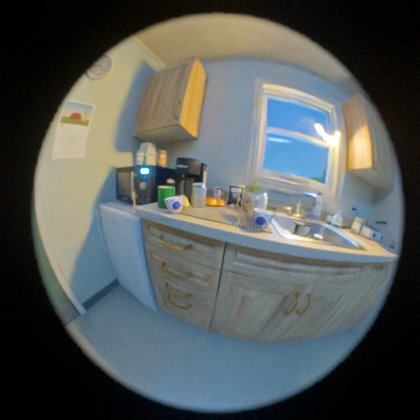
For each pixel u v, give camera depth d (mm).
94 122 370
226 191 918
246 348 508
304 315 370
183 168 605
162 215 400
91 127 365
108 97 366
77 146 315
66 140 210
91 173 492
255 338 493
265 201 455
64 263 280
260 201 450
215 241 406
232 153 856
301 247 288
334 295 312
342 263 279
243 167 858
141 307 688
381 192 360
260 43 322
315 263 318
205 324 564
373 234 347
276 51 357
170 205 406
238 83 683
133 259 549
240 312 460
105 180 626
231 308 475
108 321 418
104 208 559
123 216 493
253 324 461
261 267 387
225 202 907
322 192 704
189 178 665
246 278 405
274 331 440
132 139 768
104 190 634
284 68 501
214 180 943
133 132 722
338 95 381
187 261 465
